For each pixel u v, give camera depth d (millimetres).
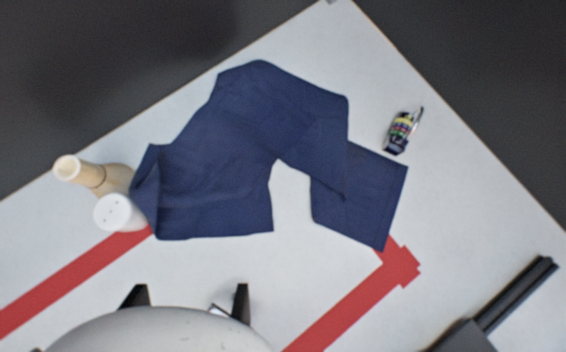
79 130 415
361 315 411
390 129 459
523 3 313
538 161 410
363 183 451
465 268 429
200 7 369
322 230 436
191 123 443
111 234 428
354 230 435
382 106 484
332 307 412
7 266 415
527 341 408
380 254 430
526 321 414
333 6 525
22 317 400
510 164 453
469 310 416
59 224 429
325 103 471
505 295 406
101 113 414
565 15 289
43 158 416
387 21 487
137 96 432
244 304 101
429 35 435
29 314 401
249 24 457
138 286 110
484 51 380
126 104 432
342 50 505
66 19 279
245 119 458
